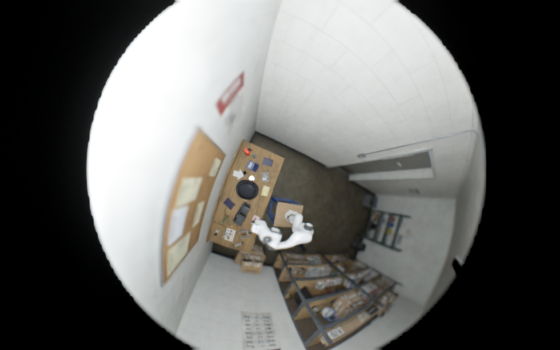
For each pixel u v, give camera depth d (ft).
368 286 3.749
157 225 0.807
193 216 1.888
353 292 3.399
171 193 1.022
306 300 2.768
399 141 2.860
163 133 0.688
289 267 5.300
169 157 0.893
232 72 1.311
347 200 9.412
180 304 1.044
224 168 3.565
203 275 3.259
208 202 2.923
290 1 0.684
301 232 2.835
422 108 1.401
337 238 8.771
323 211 8.430
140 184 0.527
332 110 3.238
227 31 0.617
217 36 0.575
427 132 1.782
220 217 3.949
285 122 4.947
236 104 2.178
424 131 1.841
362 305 2.483
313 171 8.397
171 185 1.003
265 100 3.854
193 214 1.872
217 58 0.828
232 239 3.826
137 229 0.467
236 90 1.800
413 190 5.442
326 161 7.648
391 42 0.746
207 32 0.445
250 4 0.464
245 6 0.454
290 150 7.922
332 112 3.322
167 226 0.976
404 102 1.648
